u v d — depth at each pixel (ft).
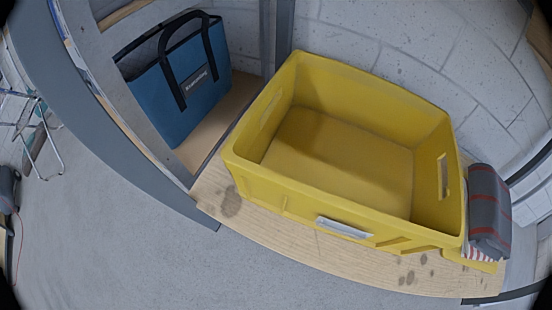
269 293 1.432
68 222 1.454
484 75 0.863
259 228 1.117
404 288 0.852
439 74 1.223
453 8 0.689
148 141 0.927
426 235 0.565
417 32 1.079
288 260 1.614
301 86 1.455
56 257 1.050
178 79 1.333
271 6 1.536
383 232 0.778
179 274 1.457
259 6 1.518
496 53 0.618
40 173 1.744
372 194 1.216
